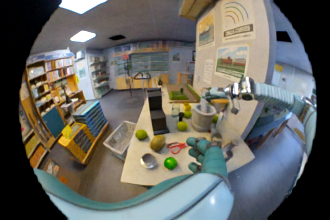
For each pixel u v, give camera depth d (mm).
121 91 3854
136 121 1859
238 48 391
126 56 1986
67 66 1237
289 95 93
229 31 406
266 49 184
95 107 1215
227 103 606
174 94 972
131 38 2565
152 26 1743
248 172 679
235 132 493
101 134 1330
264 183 386
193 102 901
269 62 202
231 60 501
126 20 1172
